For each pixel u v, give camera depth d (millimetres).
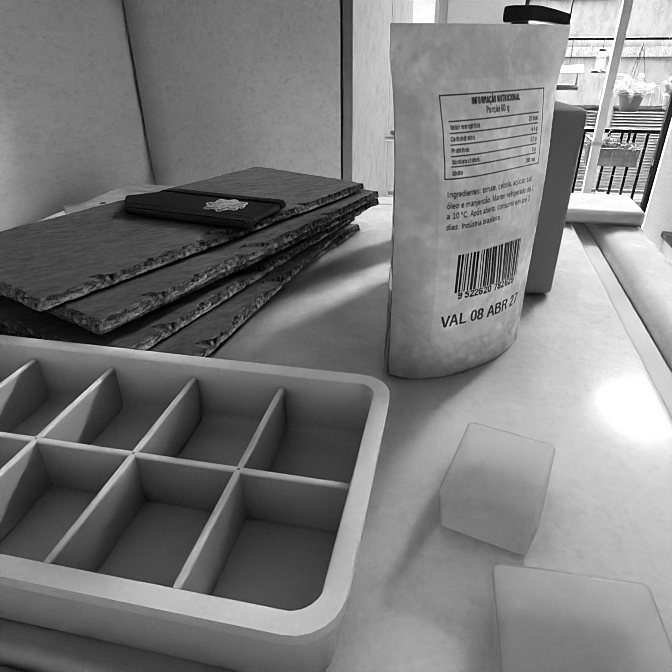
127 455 201
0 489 192
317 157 768
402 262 261
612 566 188
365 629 168
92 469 209
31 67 593
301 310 367
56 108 635
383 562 190
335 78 712
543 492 218
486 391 281
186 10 713
